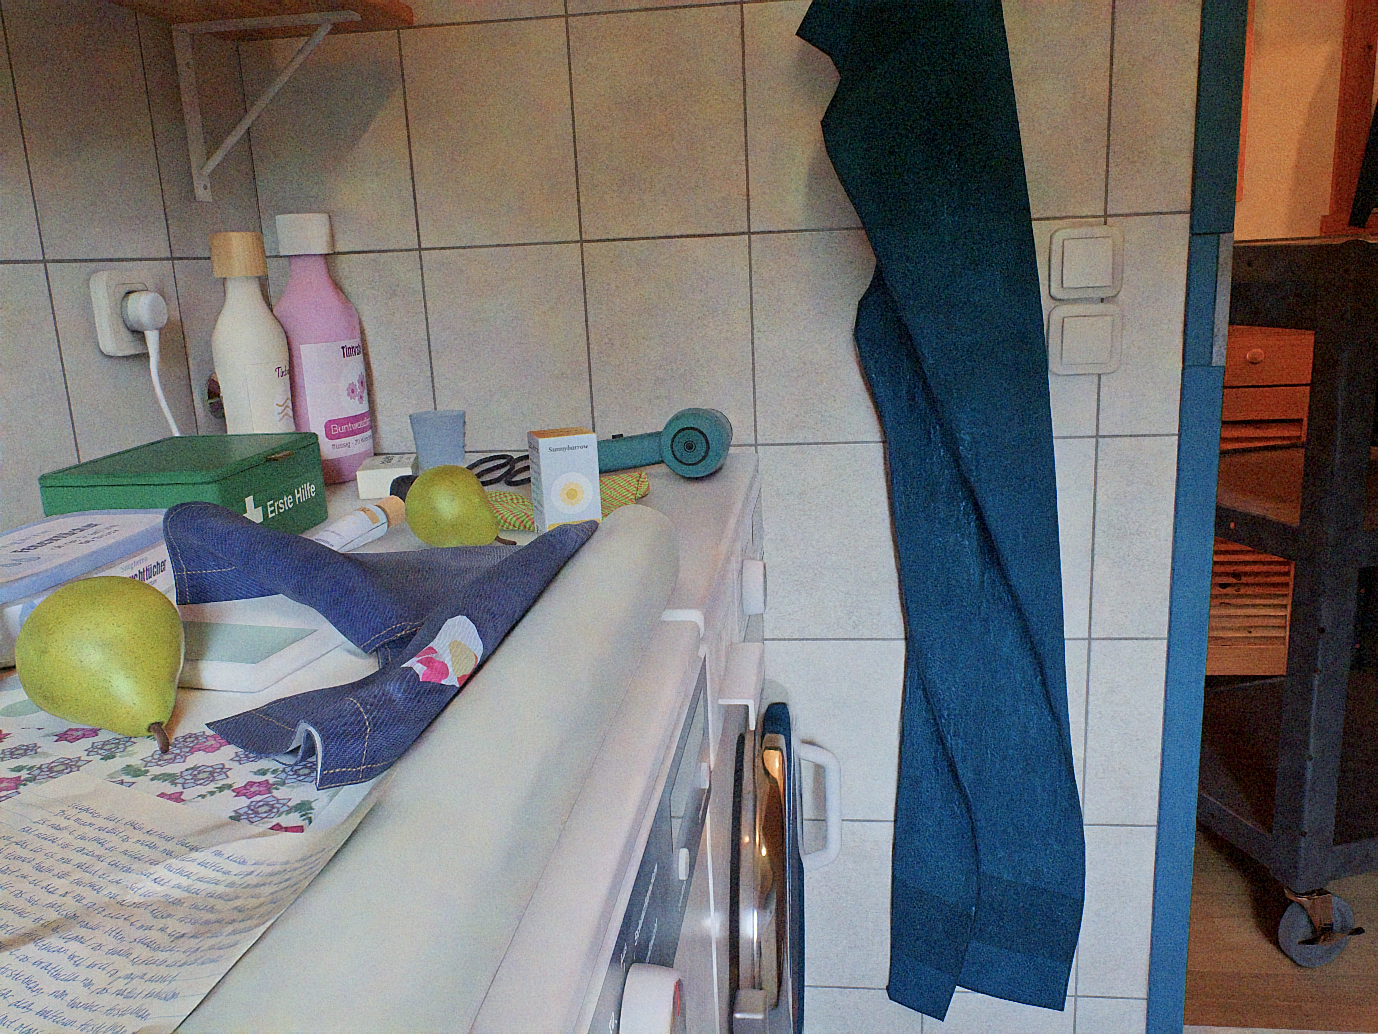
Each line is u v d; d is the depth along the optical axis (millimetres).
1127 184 1246
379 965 293
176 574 660
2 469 944
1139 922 1450
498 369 1382
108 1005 312
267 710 515
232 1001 271
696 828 675
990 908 1453
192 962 319
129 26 1126
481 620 521
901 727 1427
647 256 1328
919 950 1478
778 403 1350
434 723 454
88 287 1057
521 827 392
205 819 423
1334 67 2631
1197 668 1353
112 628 488
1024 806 1412
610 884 434
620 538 699
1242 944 1738
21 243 971
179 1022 283
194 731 507
